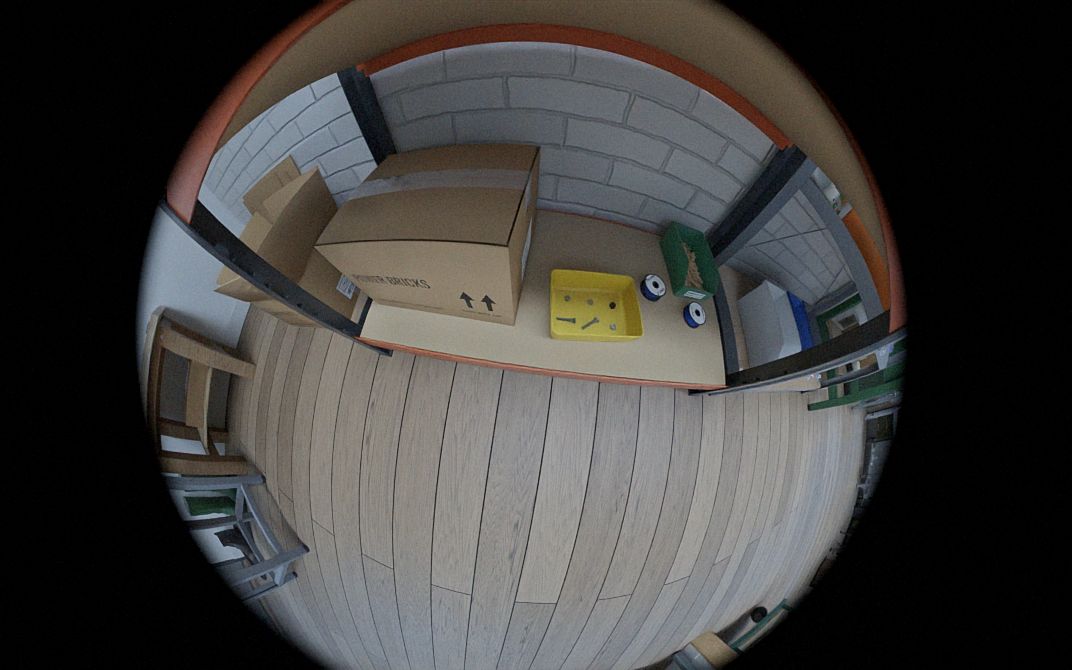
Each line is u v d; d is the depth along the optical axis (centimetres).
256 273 12.5
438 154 25.5
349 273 26.8
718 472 37.4
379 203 21.5
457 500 38.2
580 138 29.9
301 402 43.2
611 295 39.0
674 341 36.3
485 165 23.4
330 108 17.1
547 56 15.1
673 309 38.6
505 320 35.1
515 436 43.6
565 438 43.4
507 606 26.4
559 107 24.4
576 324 37.0
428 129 29.3
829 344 9.8
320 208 31.9
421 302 33.9
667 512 35.3
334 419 42.7
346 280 48.6
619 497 38.1
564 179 40.2
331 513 32.5
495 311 32.3
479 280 24.4
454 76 18.7
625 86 17.4
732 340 39.5
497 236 18.6
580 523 36.2
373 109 20.6
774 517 24.5
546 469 41.1
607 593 27.0
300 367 47.0
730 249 39.3
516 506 38.1
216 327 33.3
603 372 34.5
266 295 26.2
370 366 48.1
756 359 33.6
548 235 44.2
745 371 30.3
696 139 21.2
